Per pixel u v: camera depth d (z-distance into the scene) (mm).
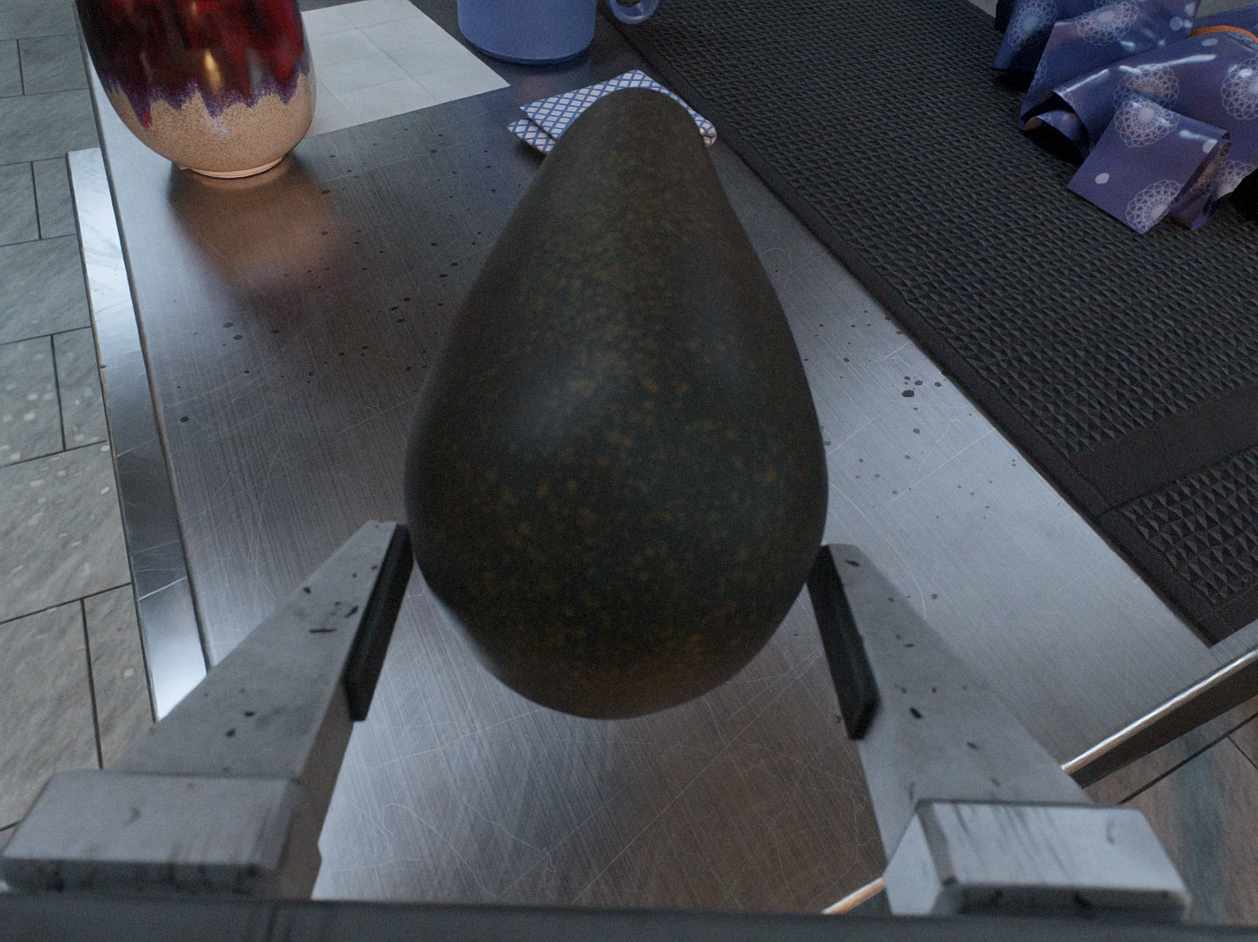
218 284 323
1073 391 335
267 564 249
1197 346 364
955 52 532
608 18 508
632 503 100
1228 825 1154
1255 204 434
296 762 92
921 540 282
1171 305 381
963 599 269
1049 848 87
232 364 298
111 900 69
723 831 215
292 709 98
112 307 380
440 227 362
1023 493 301
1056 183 440
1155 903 84
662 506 100
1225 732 1245
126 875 79
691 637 103
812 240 387
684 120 144
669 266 114
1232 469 317
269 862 81
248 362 299
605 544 100
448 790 213
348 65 441
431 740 221
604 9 514
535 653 106
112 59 310
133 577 297
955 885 84
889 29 543
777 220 394
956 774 97
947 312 359
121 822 82
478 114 424
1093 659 260
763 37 514
